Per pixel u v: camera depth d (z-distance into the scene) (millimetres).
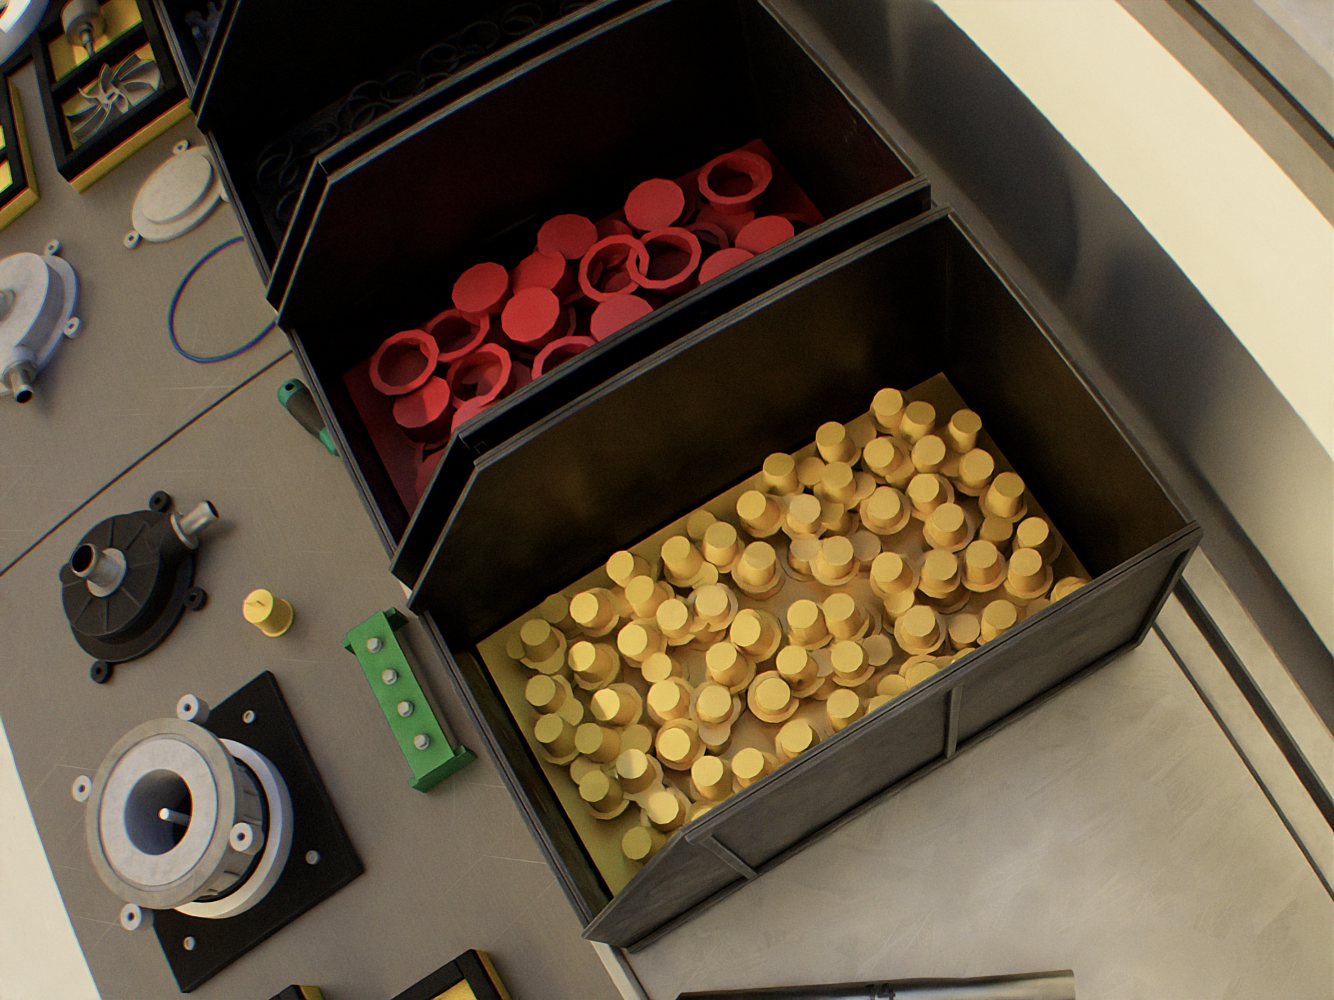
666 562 458
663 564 472
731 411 433
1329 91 205
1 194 898
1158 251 438
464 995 788
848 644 450
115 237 920
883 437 475
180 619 854
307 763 823
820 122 435
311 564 859
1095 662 477
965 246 390
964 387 485
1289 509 472
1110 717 486
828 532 475
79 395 891
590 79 424
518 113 420
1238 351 432
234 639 851
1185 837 478
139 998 808
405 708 804
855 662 449
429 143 407
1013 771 482
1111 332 521
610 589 480
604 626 465
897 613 463
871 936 473
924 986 455
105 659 842
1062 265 521
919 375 489
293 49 462
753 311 380
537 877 820
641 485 445
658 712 451
